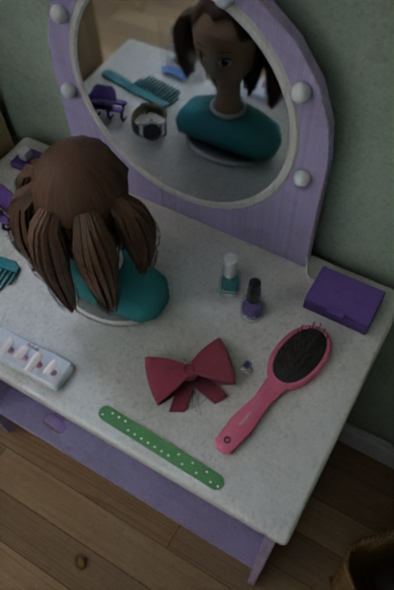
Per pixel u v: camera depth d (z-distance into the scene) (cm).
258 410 70.3
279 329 77.7
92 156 59.5
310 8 57.8
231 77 63.7
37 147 98.9
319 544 120.2
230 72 63.2
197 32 61.5
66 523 124.4
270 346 76.4
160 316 79.6
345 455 130.1
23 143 99.6
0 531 124.0
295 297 80.4
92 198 59.6
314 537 121.0
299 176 68.1
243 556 107.0
